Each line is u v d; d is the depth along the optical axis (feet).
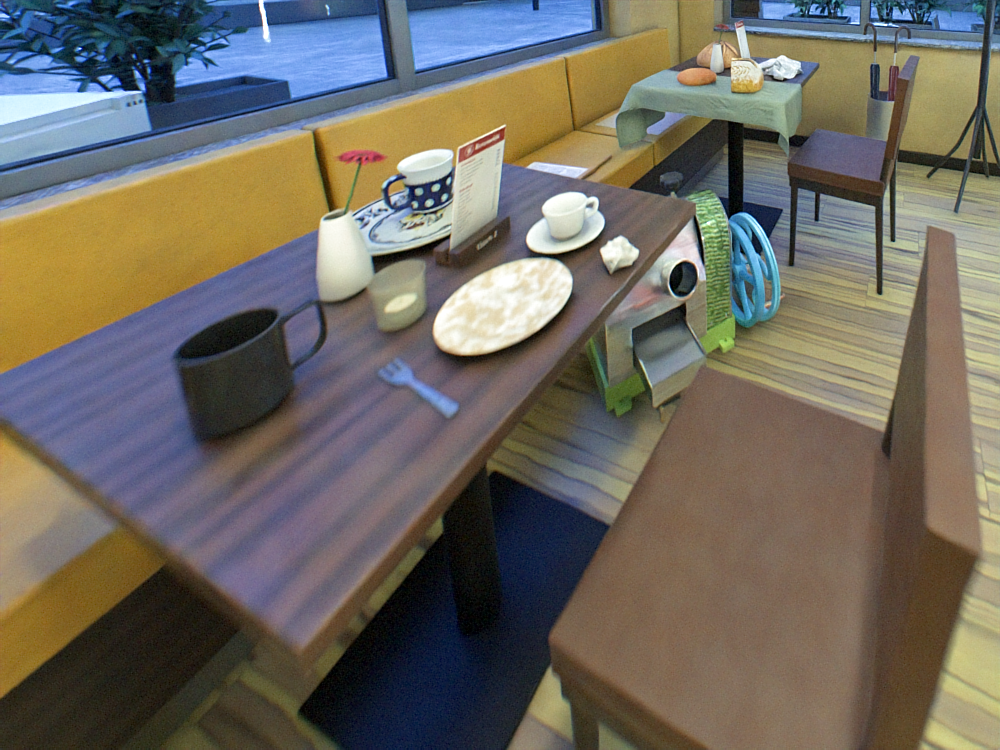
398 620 2.956
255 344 1.703
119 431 1.697
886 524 1.886
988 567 3.291
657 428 4.215
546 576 3.175
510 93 6.024
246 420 1.699
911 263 6.539
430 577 3.160
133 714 2.320
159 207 3.220
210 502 1.485
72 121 4.333
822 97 10.097
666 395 4.101
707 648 1.839
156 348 2.048
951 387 1.511
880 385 4.673
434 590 3.097
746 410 2.800
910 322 2.432
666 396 4.103
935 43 9.122
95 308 2.956
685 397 2.876
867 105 9.193
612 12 9.128
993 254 6.768
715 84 6.307
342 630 1.266
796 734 1.640
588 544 3.350
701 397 2.878
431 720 2.575
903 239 7.090
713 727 1.652
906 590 1.258
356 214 2.973
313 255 2.682
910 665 1.223
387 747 2.485
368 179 4.445
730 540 2.179
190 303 2.308
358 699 2.643
